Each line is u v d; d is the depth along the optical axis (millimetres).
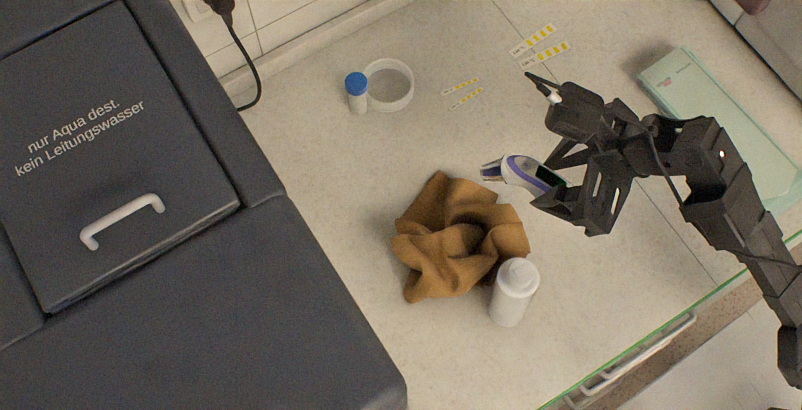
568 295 1156
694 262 1173
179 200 698
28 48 754
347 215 1200
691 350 2034
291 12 1208
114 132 722
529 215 1200
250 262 680
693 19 1323
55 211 695
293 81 1281
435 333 1137
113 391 641
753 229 836
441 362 1122
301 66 1291
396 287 1161
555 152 973
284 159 1232
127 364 649
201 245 686
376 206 1205
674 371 1308
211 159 712
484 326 1140
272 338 657
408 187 1216
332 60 1294
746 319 1338
